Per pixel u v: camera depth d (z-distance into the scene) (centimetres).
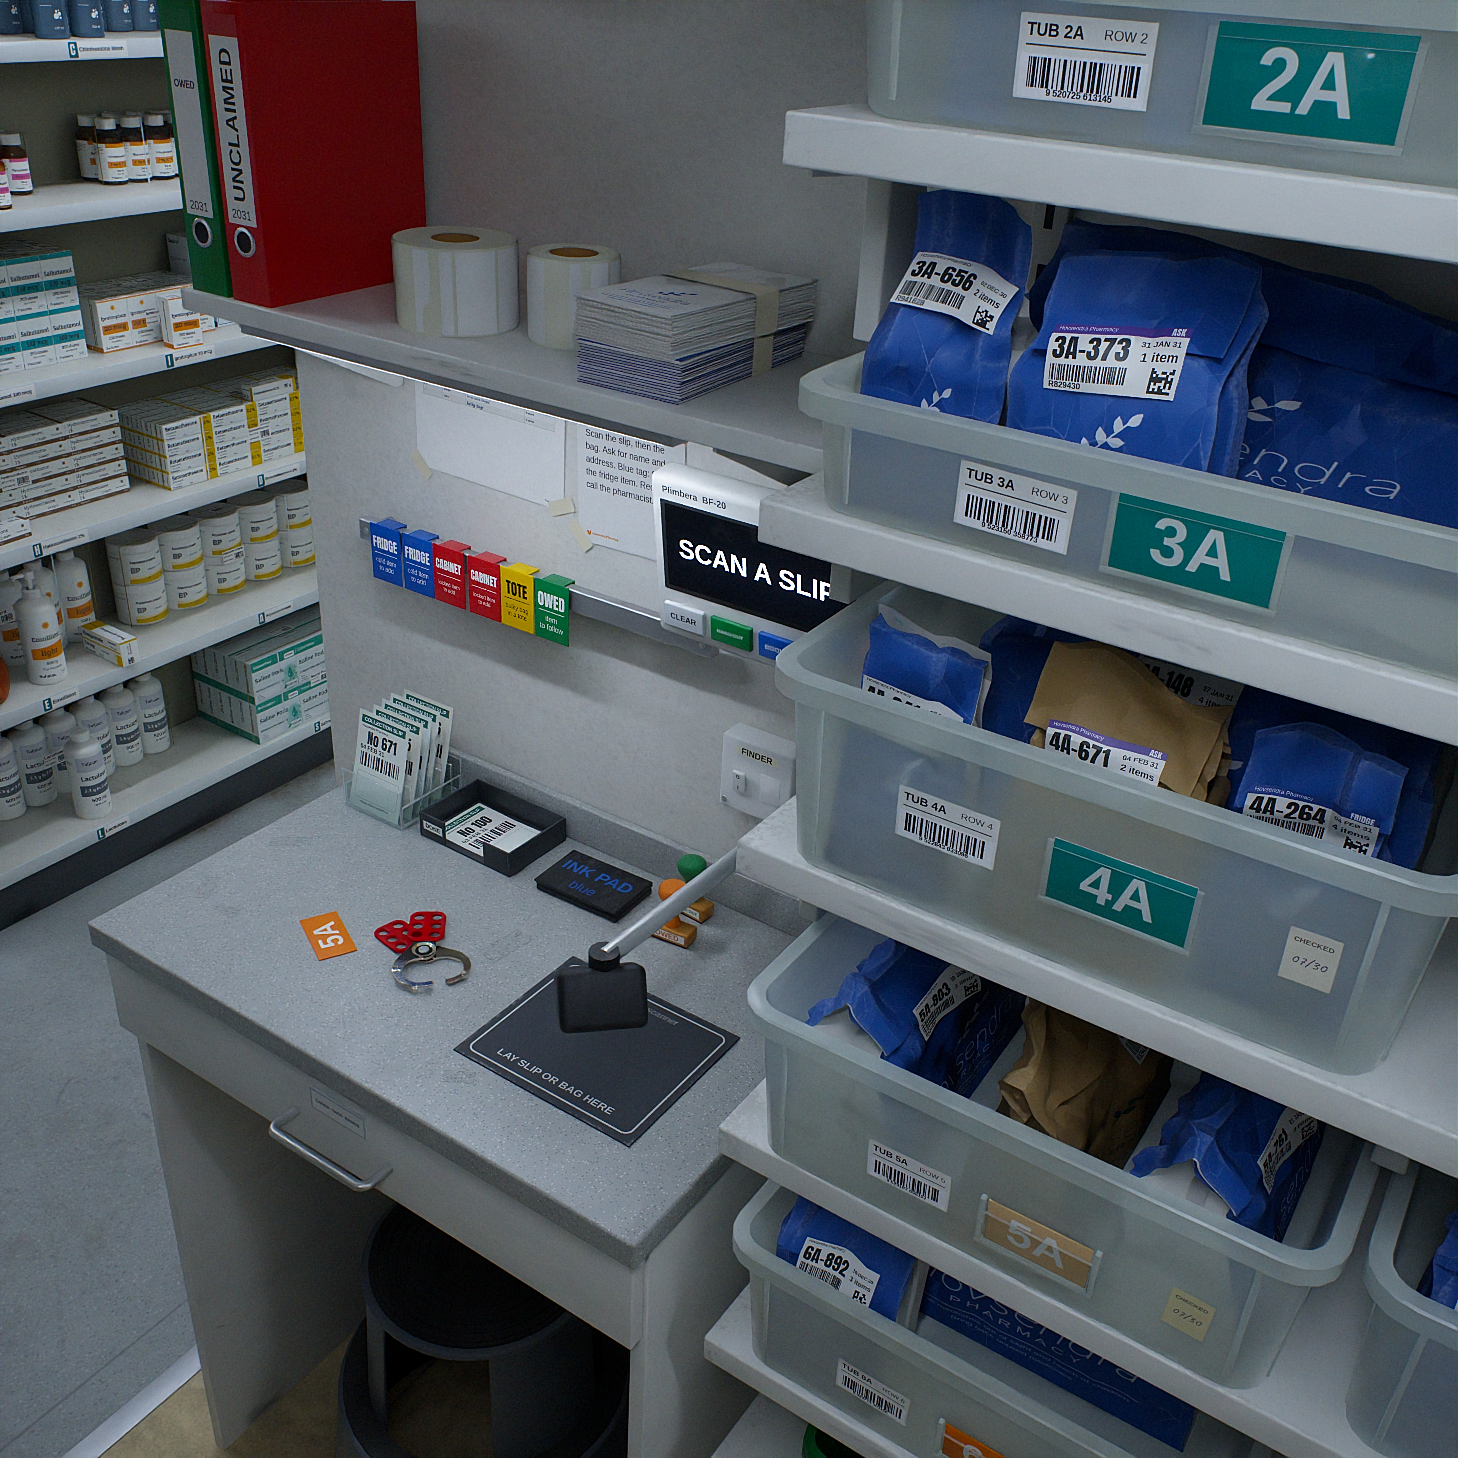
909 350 82.4
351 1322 212.2
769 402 113.3
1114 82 68.6
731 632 129.9
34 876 293.7
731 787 149.2
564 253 125.6
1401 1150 80.5
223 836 324.6
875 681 91.4
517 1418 170.4
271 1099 144.9
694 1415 143.5
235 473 306.2
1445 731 70.4
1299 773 80.2
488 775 173.3
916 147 74.0
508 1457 172.8
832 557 86.6
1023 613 80.9
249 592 327.8
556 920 155.4
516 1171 124.0
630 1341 125.0
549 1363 169.6
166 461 292.0
